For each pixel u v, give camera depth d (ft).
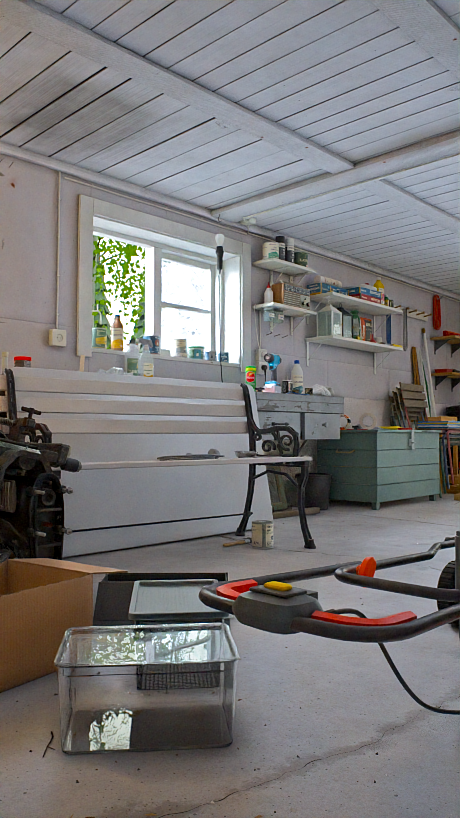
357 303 16.483
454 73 8.164
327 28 7.390
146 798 3.018
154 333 13.232
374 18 7.197
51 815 2.867
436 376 20.635
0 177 10.426
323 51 7.857
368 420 17.895
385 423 18.518
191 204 13.228
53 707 4.043
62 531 5.935
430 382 19.889
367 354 17.930
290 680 4.517
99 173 11.644
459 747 3.501
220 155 10.941
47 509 5.870
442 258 17.317
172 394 10.076
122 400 10.176
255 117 9.394
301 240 15.761
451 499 16.933
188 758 3.405
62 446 6.588
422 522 12.582
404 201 12.824
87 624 4.923
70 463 6.657
